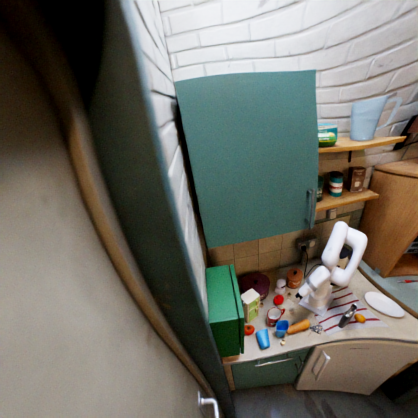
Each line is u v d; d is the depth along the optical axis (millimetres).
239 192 692
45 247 141
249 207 720
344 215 1114
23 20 141
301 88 518
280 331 797
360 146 702
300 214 741
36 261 128
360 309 841
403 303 869
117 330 226
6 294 105
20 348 109
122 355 214
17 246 115
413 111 822
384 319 793
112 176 241
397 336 743
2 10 140
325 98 784
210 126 587
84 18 158
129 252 288
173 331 410
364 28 674
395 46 711
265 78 510
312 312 913
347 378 1020
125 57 173
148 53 301
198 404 533
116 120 209
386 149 903
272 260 1241
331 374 998
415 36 706
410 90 782
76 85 177
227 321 567
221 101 550
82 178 209
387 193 890
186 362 468
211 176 663
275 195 700
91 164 212
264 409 1139
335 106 799
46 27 153
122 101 198
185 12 625
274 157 635
